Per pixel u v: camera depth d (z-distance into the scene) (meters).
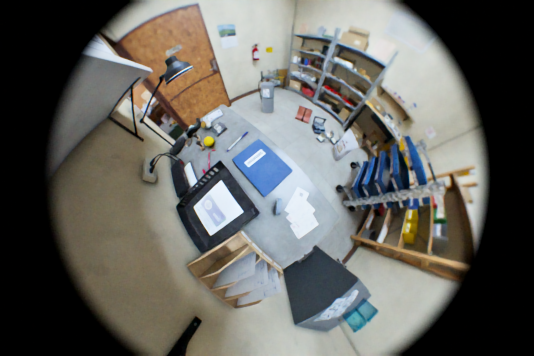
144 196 0.148
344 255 0.792
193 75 0.544
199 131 0.495
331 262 0.393
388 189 0.413
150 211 0.151
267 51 0.731
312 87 1.514
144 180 0.172
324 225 0.333
